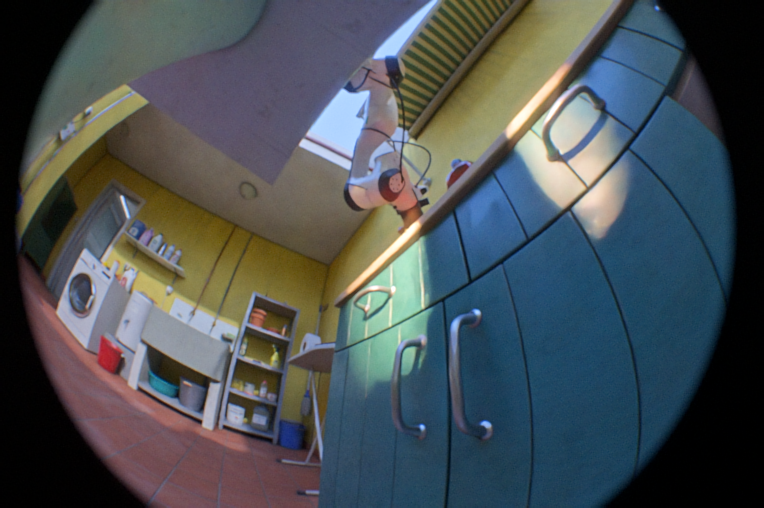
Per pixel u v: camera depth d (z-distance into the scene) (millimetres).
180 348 1243
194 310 1886
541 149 224
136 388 754
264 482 497
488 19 1285
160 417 621
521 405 128
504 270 226
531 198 222
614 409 53
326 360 1279
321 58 174
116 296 1109
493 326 204
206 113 205
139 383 808
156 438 347
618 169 121
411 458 181
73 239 1012
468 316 219
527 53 1012
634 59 79
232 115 211
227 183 2387
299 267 3095
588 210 149
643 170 93
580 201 160
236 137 232
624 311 88
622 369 67
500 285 220
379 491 170
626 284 94
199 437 710
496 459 108
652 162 83
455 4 1121
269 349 2202
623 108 112
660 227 73
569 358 115
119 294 1166
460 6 1141
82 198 1253
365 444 259
